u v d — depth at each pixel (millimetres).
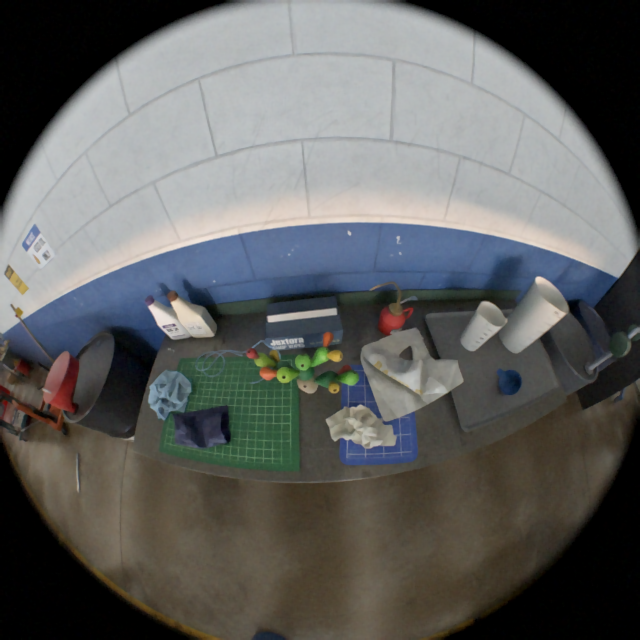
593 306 781
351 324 707
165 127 226
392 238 532
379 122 277
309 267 617
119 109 136
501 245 506
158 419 497
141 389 809
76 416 465
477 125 225
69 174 185
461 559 521
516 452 893
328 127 293
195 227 463
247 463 444
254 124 275
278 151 334
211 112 232
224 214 448
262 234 511
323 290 702
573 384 451
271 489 1012
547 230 401
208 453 456
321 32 107
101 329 805
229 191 399
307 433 495
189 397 562
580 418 790
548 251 475
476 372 544
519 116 152
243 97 220
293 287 684
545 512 464
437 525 744
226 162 337
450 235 507
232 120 259
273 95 226
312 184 406
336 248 563
